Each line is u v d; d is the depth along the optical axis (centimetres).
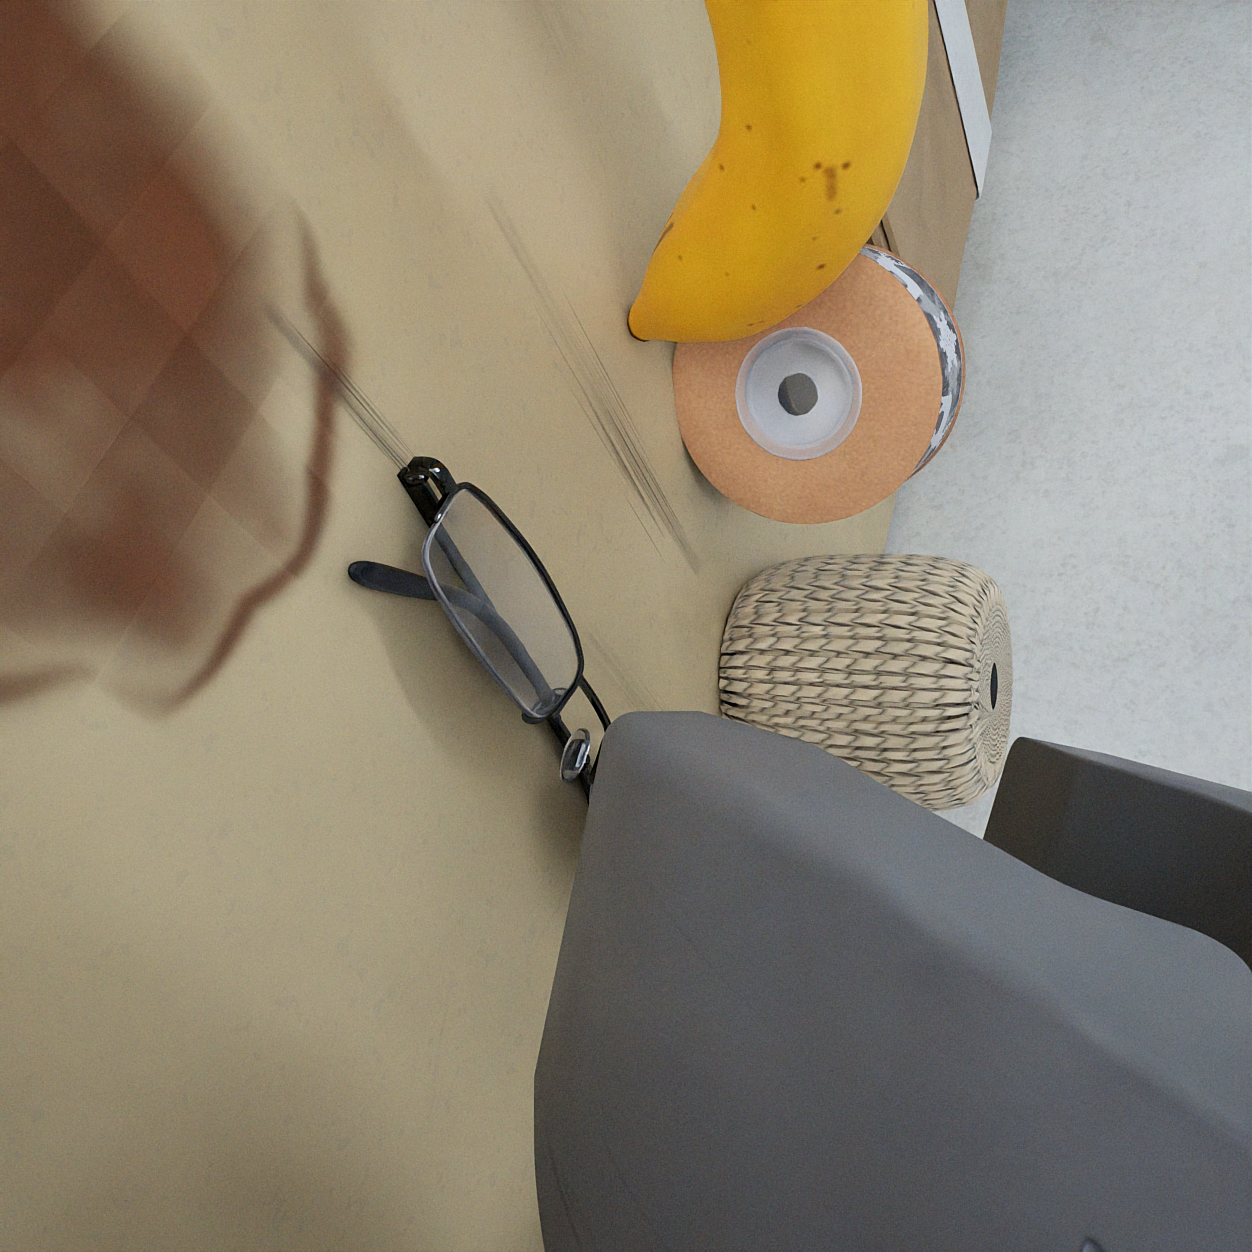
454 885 21.9
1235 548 41.5
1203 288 49.1
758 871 10.3
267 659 17.7
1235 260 49.3
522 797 23.9
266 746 17.7
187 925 16.5
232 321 16.9
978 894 9.0
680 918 11.4
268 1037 17.9
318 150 18.5
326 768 18.8
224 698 17.0
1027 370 50.6
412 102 20.5
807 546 39.1
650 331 26.8
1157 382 47.2
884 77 18.7
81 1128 15.0
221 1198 17.1
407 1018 20.8
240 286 17.1
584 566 26.0
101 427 15.0
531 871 24.3
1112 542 43.7
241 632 17.1
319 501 18.5
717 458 29.9
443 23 21.2
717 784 11.2
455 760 21.9
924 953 8.6
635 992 12.2
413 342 20.6
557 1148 14.0
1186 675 39.5
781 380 28.4
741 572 34.1
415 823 20.9
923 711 29.2
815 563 32.9
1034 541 45.2
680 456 30.3
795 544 38.1
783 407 31.1
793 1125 9.8
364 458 19.5
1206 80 56.7
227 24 16.8
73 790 14.8
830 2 17.5
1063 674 41.4
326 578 18.8
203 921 16.7
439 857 21.5
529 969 24.3
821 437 28.4
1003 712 32.8
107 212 15.1
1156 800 14.2
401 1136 20.7
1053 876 15.6
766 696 31.4
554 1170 14.0
